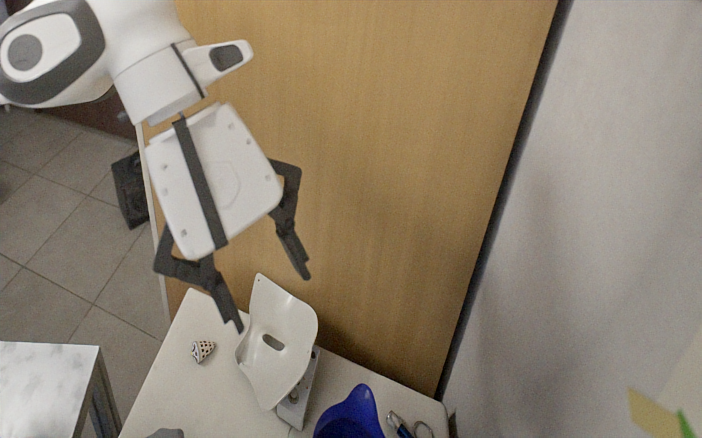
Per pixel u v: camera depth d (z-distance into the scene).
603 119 0.293
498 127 0.425
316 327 0.575
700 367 0.190
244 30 0.515
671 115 0.229
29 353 0.770
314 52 0.484
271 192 0.319
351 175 0.529
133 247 1.698
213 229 0.301
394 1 0.421
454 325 0.551
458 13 0.399
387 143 0.488
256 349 0.598
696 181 0.207
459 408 0.535
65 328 1.409
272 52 0.509
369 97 0.475
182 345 0.624
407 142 0.476
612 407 0.248
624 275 0.252
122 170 1.750
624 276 0.252
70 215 1.864
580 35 0.340
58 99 0.326
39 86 0.309
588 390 0.273
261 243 0.657
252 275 0.700
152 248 1.691
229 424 0.535
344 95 0.489
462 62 0.415
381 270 0.569
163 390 0.572
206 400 0.559
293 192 0.340
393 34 0.435
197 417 0.543
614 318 0.256
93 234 1.764
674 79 0.230
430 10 0.410
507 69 0.400
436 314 0.557
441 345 0.575
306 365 0.535
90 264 1.632
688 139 0.215
